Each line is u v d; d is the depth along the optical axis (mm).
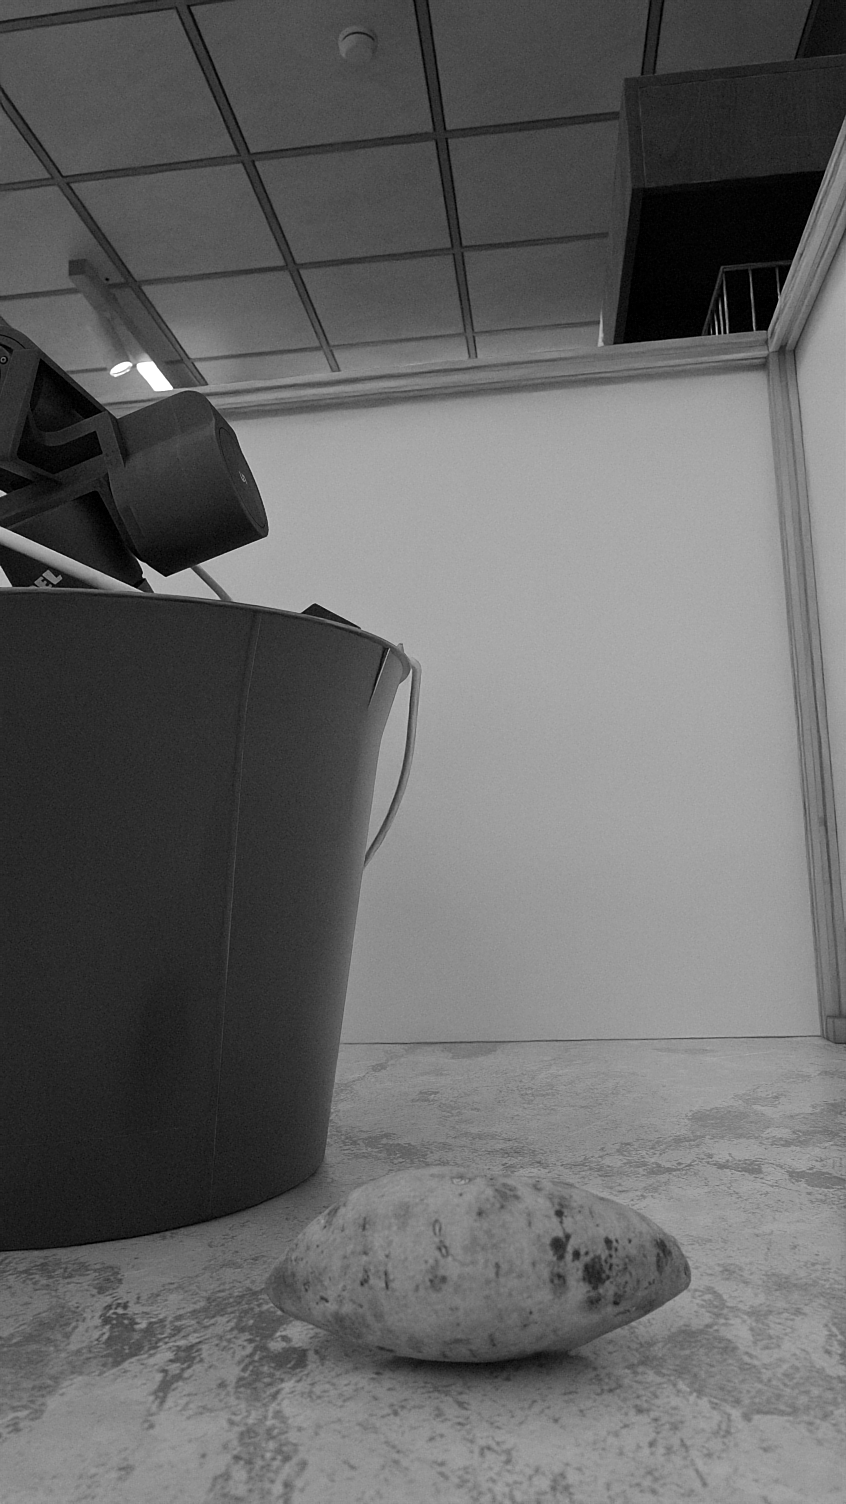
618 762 851
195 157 3204
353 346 4392
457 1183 291
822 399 775
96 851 386
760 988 814
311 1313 283
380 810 873
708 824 835
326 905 459
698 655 852
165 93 2935
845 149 614
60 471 481
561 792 854
